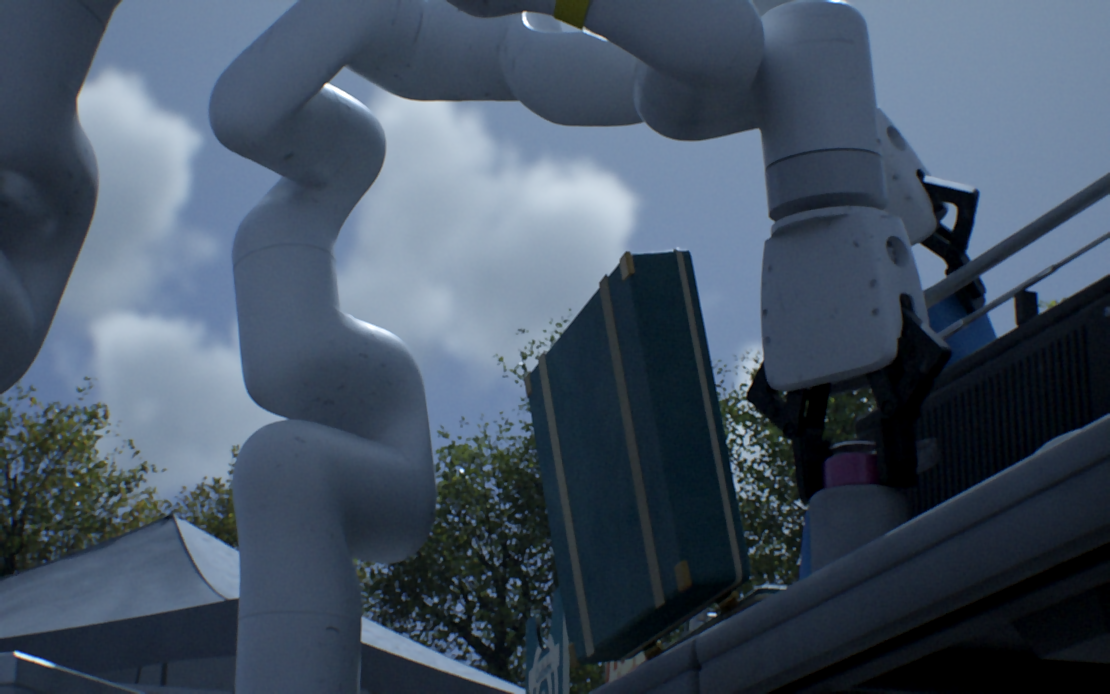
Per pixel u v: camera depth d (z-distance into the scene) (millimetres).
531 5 1447
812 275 1451
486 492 46858
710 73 1416
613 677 2272
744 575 1724
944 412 1543
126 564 10343
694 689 1430
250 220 1921
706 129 1498
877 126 1477
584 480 1932
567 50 1712
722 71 1417
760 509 41299
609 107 1708
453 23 1841
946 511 1121
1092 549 1017
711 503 1734
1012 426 1459
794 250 1463
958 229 1687
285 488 1790
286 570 1777
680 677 1451
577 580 1971
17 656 1113
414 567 45499
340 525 1802
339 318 1891
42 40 1430
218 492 49463
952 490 1520
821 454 1464
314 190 1945
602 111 1715
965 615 1164
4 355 1454
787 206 1466
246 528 1806
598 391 1877
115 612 9375
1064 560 1036
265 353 1858
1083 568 1059
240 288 1901
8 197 1443
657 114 1493
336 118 1907
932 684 1356
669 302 1778
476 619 47211
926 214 1682
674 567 1730
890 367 1446
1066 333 1413
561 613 2137
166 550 10357
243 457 1820
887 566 1177
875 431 1416
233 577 10282
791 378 1458
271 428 1818
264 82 1855
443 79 1857
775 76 1474
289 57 1847
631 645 1943
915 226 1686
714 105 1452
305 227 1909
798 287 1458
